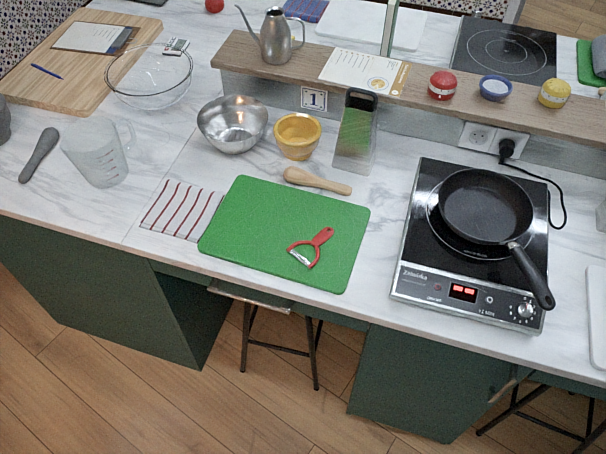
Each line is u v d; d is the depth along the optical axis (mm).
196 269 1053
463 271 955
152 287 1307
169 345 1674
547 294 835
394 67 1237
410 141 1270
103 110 1345
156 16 1639
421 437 1675
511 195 1051
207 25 1603
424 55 1501
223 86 1346
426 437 1588
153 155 1238
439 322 961
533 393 1375
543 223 1026
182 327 1515
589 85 1413
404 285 963
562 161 1186
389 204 1142
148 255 1074
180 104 1359
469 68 1353
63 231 1119
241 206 1122
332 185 1144
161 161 1226
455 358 1077
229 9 1664
